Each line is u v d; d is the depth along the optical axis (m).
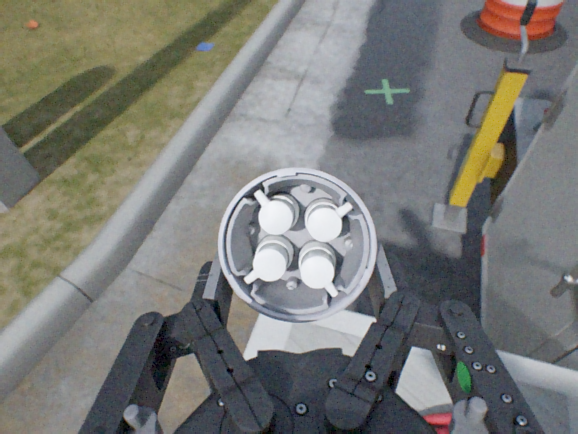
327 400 0.108
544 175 0.888
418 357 0.561
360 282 0.169
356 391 0.110
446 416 0.490
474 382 0.118
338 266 0.201
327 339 0.588
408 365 0.555
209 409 0.118
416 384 0.538
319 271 0.176
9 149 1.972
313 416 0.113
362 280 0.169
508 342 0.882
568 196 0.749
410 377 0.544
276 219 0.174
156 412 0.141
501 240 1.092
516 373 0.539
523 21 1.192
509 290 0.948
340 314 0.614
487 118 1.305
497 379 0.117
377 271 0.167
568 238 0.713
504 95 1.226
